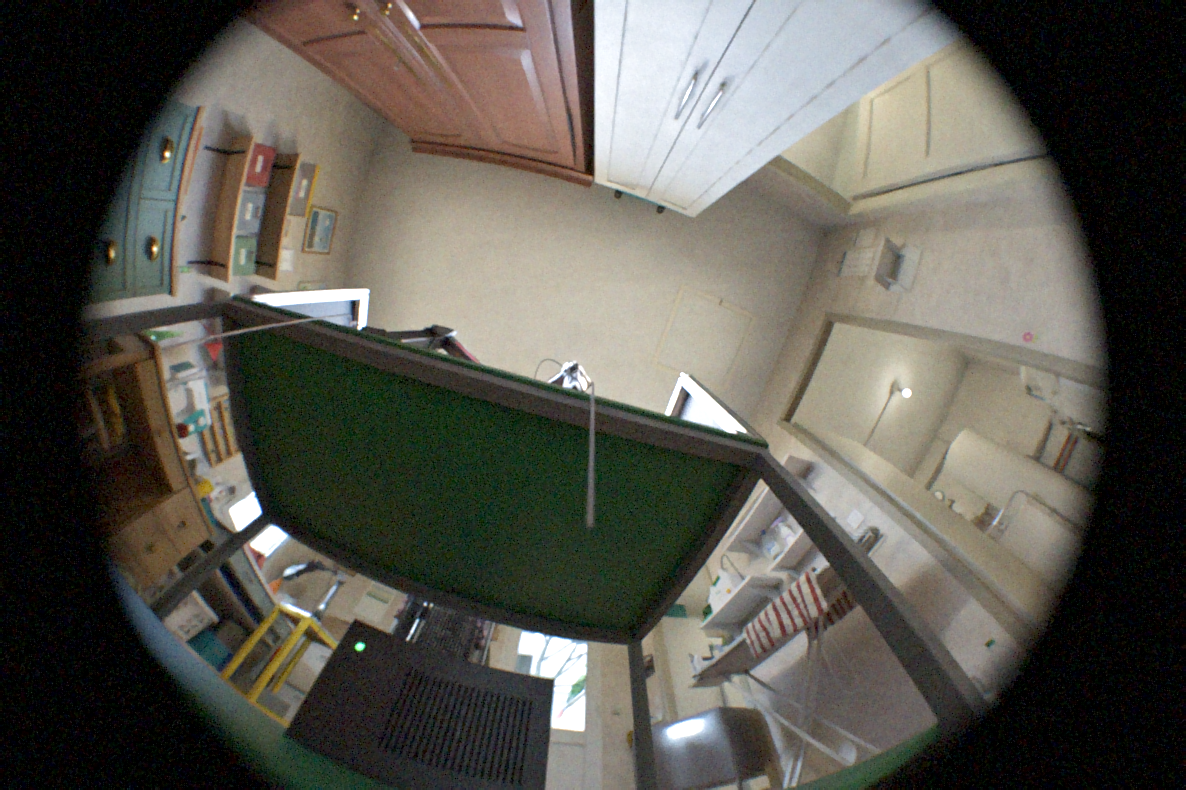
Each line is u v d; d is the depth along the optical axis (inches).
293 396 23.04
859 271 57.14
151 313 10.08
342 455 25.00
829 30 8.85
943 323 33.77
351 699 8.30
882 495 39.82
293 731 5.13
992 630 12.03
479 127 42.21
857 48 8.94
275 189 40.11
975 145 19.21
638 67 20.99
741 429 26.61
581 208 74.33
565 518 26.38
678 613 111.60
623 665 96.01
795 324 81.10
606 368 88.54
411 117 39.46
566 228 76.15
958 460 63.82
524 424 23.39
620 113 30.66
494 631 95.48
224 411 44.34
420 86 28.94
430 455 24.54
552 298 82.33
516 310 83.42
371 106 34.36
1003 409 63.00
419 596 29.74
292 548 75.21
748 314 82.09
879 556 35.28
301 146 42.08
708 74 18.76
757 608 57.44
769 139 24.70
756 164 30.83
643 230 76.03
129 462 18.36
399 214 73.62
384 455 24.74
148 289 16.18
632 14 14.11
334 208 62.93
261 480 26.69
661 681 74.73
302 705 6.57
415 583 30.68
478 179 71.24
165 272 18.33
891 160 40.40
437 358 21.76
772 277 78.81
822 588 33.88
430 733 8.49
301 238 56.17
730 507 24.09
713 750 33.05
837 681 28.74
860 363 86.33
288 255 48.89
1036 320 16.29
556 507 25.97
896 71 8.52
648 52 18.44
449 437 23.91
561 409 21.26
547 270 79.87
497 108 34.91
